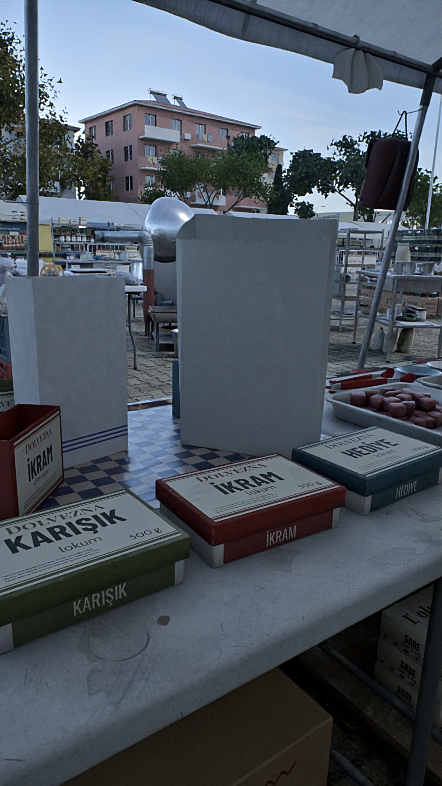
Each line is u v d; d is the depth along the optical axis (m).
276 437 0.855
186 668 0.435
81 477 0.783
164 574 0.528
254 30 2.176
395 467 0.713
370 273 5.857
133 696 0.408
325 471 0.727
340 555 0.602
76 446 0.819
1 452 0.608
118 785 0.708
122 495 0.613
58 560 0.484
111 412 0.856
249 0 2.085
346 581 0.555
